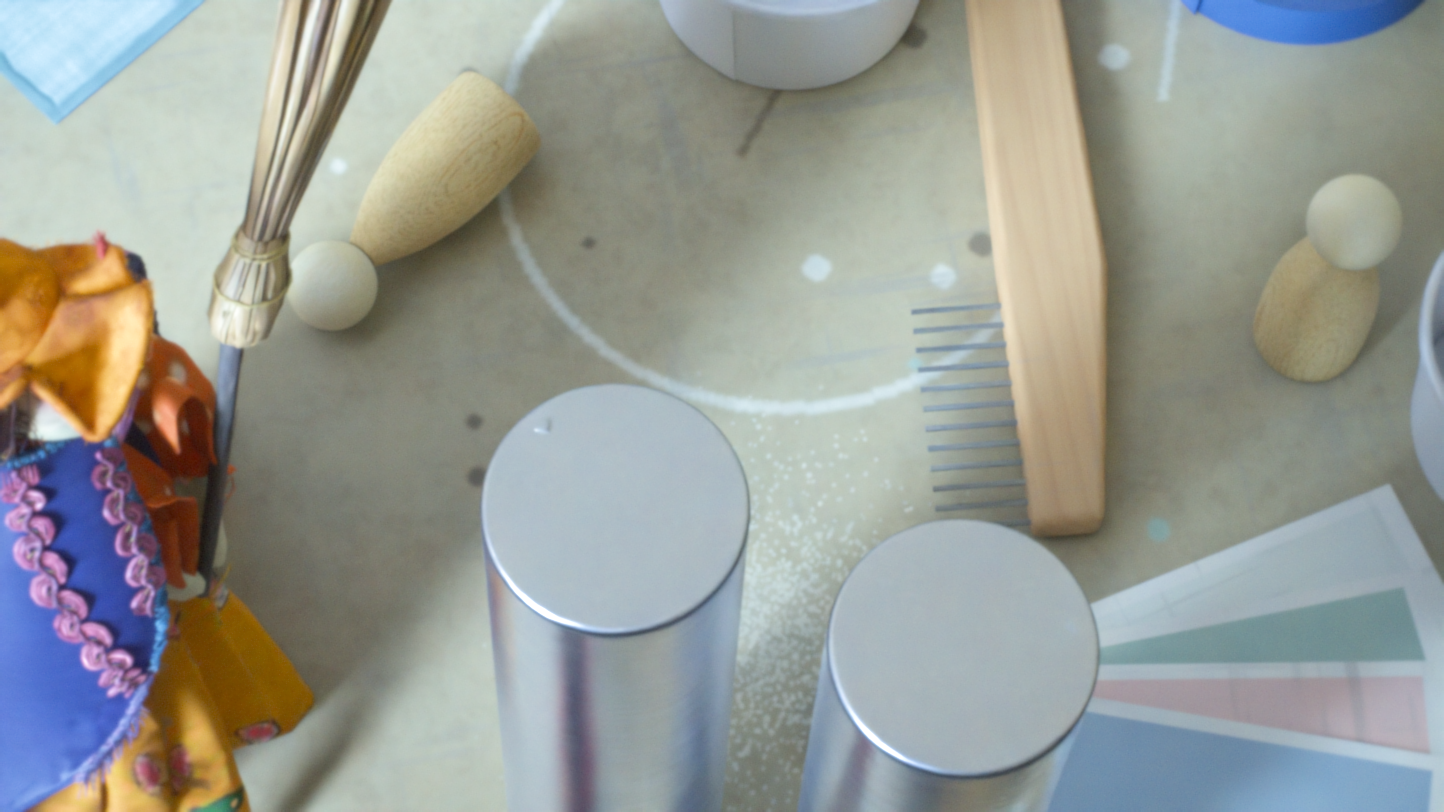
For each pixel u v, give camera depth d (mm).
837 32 978
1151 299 993
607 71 1016
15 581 775
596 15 1024
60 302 716
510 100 977
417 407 973
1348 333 956
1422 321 928
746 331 985
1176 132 1014
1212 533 965
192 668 861
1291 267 949
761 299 989
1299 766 934
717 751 776
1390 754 936
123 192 996
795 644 947
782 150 1008
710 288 990
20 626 784
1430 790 932
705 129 1010
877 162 1007
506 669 722
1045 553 675
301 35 717
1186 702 941
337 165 1002
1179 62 1024
